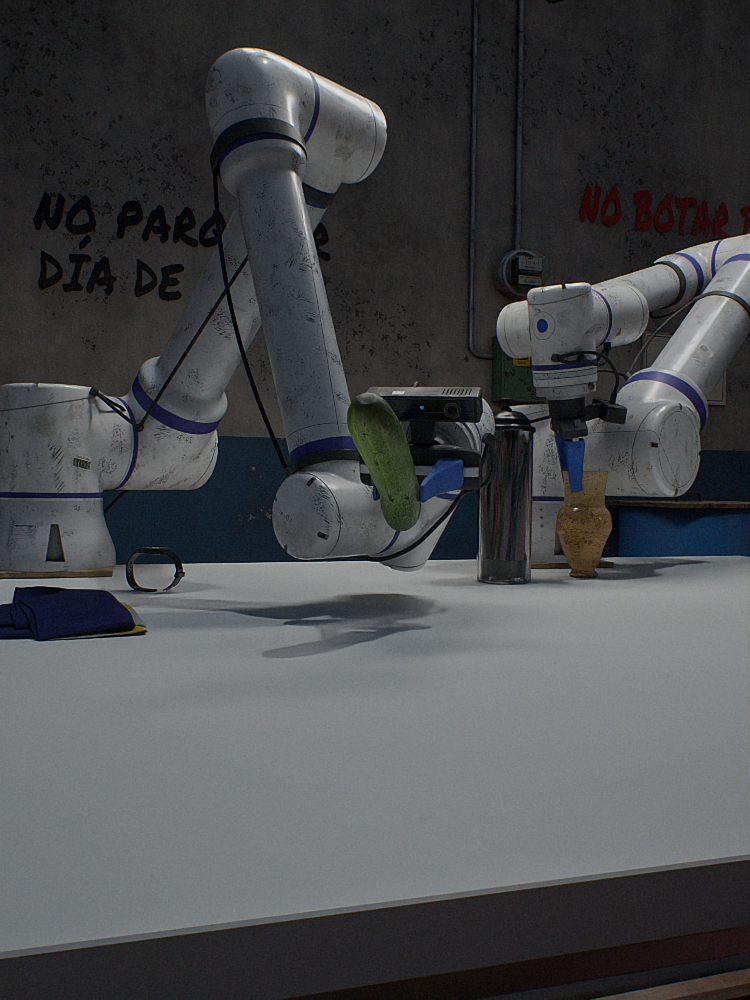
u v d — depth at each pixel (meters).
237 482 3.181
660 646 0.816
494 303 3.505
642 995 0.260
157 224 3.068
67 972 0.281
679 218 3.783
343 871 0.337
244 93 1.078
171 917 0.300
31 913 0.302
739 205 3.885
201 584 1.255
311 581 1.309
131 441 1.413
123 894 0.316
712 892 0.351
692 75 3.783
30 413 1.314
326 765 0.462
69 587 1.202
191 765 0.460
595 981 0.360
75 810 0.396
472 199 3.440
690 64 3.778
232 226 1.292
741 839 0.372
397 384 3.377
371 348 3.339
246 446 3.190
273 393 3.217
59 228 2.961
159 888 0.321
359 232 3.312
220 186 3.137
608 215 3.669
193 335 1.366
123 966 0.286
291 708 0.577
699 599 1.157
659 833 0.378
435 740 0.510
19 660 0.718
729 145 3.860
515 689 0.638
